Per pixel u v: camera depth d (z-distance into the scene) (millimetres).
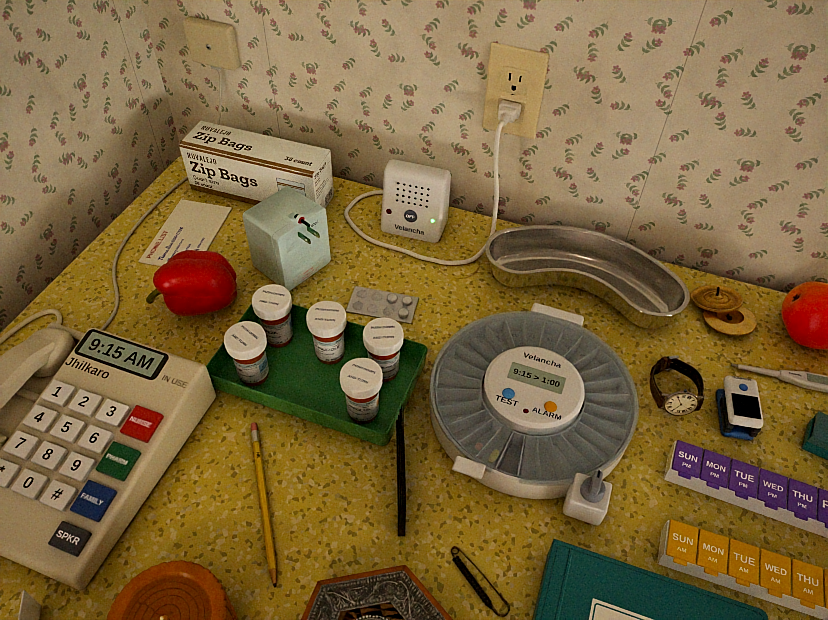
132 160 1029
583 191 913
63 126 886
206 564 639
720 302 848
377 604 578
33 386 724
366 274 888
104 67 924
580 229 890
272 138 946
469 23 806
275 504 679
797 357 813
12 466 650
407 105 916
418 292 869
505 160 922
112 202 1013
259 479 688
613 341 823
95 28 890
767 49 711
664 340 826
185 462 707
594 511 647
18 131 823
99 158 963
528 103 845
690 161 829
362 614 573
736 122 776
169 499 681
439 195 888
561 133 864
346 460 713
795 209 824
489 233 944
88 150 939
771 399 773
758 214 846
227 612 556
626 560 649
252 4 892
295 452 717
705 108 777
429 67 865
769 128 767
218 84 1008
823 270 868
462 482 699
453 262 899
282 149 930
